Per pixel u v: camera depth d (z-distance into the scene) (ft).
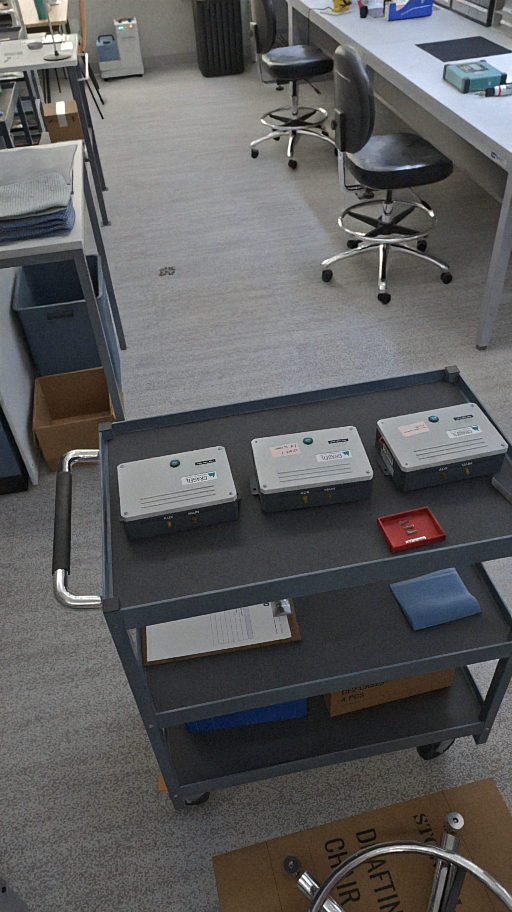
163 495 3.601
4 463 7.788
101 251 9.212
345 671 4.180
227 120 18.349
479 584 4.594
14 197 6.455
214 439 4.234
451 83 10.159
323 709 5.134
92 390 8.926
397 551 3.479
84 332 8.501
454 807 5.223
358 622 4.432
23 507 7.947
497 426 4.047
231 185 14.939
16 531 7.671
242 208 13.981
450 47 11.660
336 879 4.501
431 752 5.474
